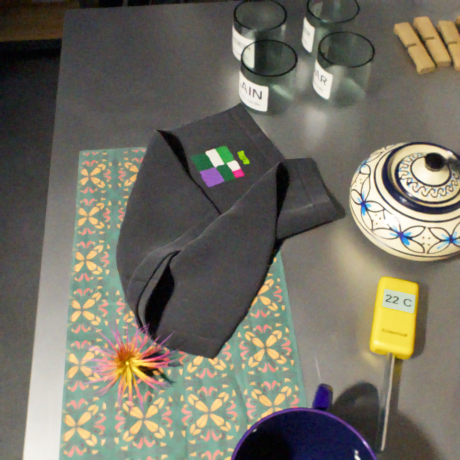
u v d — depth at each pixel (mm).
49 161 1952
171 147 770
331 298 655
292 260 682
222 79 852
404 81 854
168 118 807
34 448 562
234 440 567
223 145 773
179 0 996
